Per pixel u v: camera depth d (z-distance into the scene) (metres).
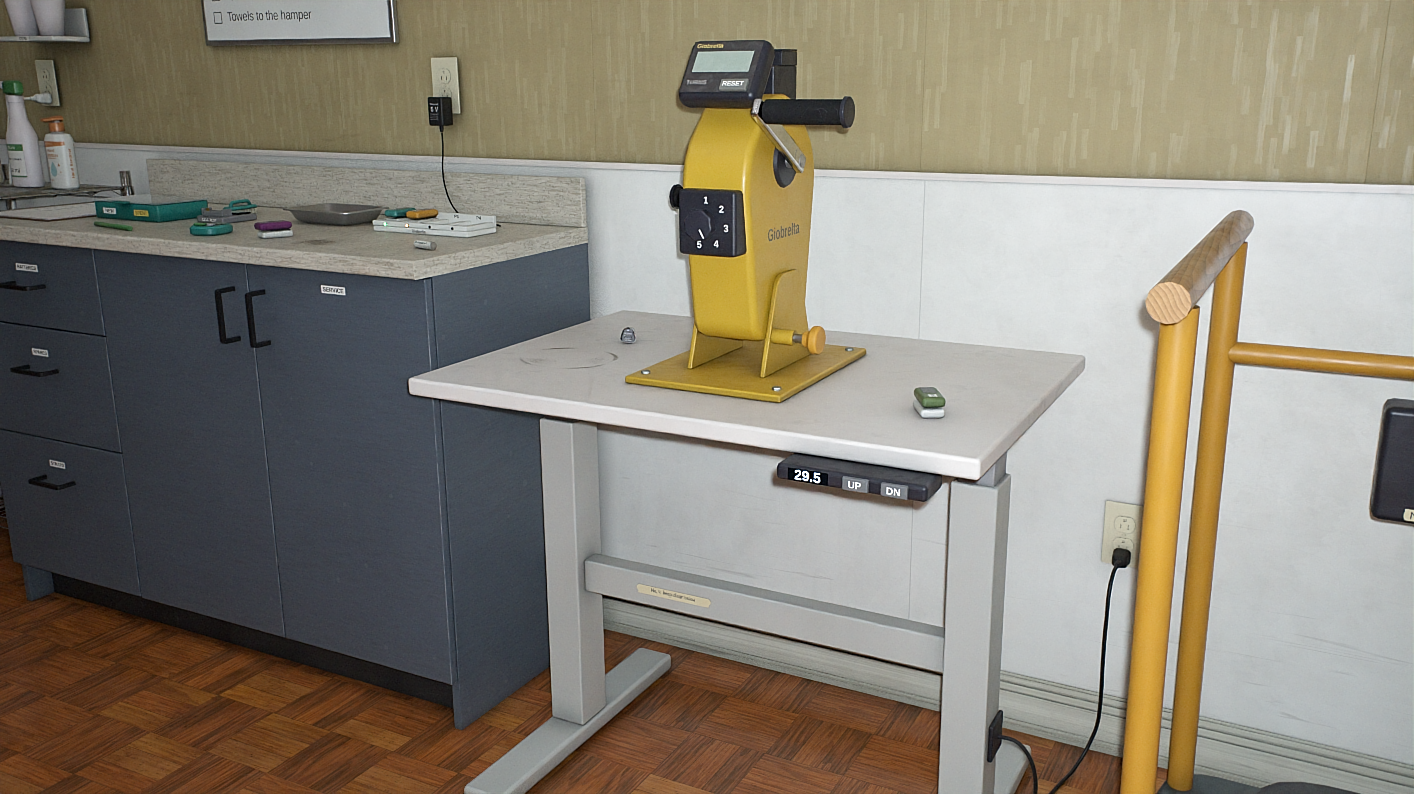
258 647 2.581
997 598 1.787
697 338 1.835
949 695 1.825
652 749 2.193
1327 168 1.818
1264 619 2.003
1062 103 1.975
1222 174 1.887
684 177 1.725
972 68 2.030
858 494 2.306
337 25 2.644
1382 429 1.623
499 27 2.463
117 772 2.146
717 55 1.695
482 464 2.224
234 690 2.422
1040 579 2.171
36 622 2.737
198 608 2.528
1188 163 1.906
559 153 2.464
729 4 2.212
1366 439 1.869
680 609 2.056
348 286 2.118
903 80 2.091
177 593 2.550
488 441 2.232
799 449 1.543
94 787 2.103
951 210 2.094
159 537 2.536
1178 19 1.867
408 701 2.369
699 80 1.692
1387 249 1.799
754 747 2.197
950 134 2.073
